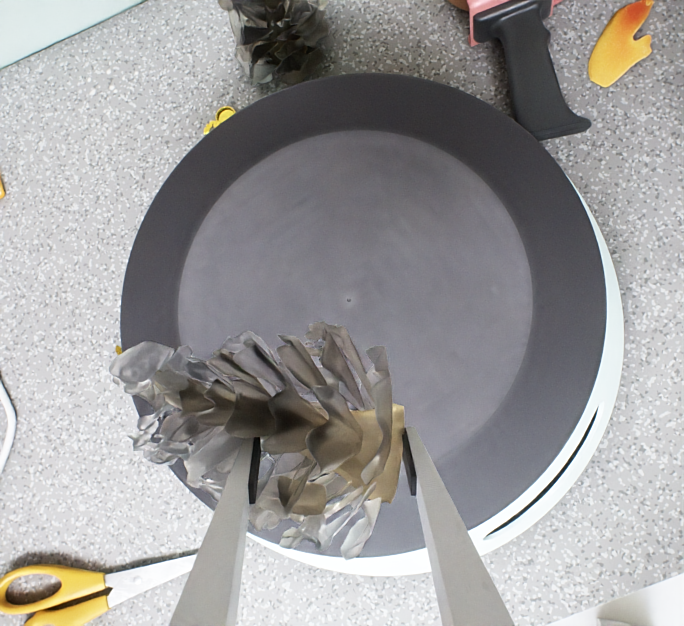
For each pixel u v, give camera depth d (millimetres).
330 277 474
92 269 656
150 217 506
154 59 680
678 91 601
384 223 475
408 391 455
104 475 623
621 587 548
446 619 203
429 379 454
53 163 679
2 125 694
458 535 225
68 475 628
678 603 1347
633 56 606
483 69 630
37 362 649
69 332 649
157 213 505
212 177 501
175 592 598
